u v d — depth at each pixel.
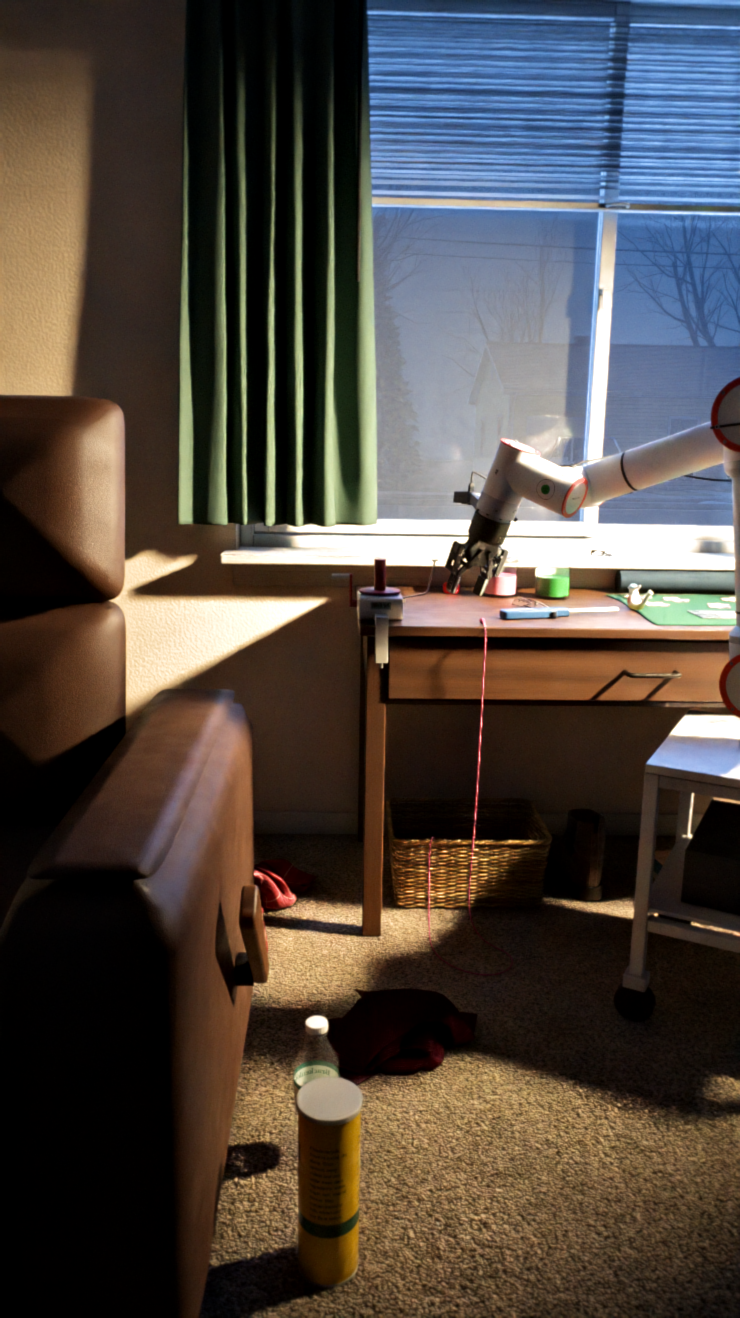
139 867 0.897
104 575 1.428
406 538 2.486
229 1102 1.256
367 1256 1.223
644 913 1.687
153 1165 0.913
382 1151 1.406
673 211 2.289
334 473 2.325
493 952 1.966
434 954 1.954
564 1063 1.614
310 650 2.454
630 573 2.326
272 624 2.437
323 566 2.398
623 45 2.212
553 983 1.856
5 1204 1.101
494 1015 1.748
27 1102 0.895
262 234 2.205
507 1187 1.341
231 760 1.333
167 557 2.394
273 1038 1.669
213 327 2.175
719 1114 1.496
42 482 1.378
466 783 2.541
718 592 2.341
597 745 2.529
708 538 2.532
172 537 2.384
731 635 1.573
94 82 2.165
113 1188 0.916
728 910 1.677
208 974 1.036
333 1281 1.175
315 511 2.317
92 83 2.166
